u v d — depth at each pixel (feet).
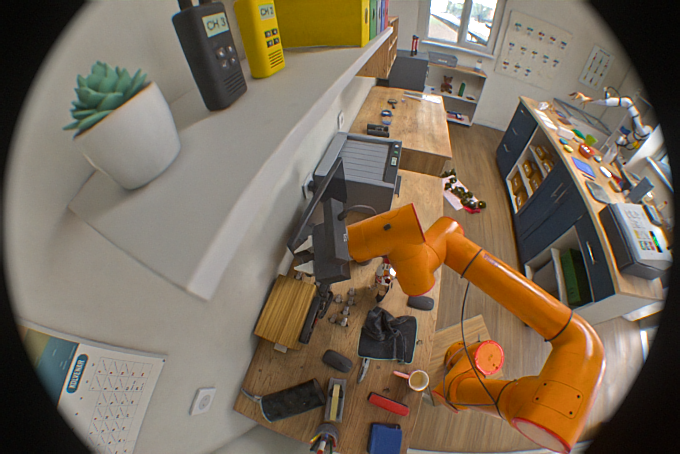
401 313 2.566
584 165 3.231
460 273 1.346
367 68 3.095
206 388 1.468
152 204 0.414
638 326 2.975
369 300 2.679
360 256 1.311
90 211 0.432
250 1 0.547
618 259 1.856
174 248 0.340
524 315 0.991
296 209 2.875
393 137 4.390
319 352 2.352
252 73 0.823
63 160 0.433
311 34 1.127
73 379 0.430
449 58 6.902
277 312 2.288
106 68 0.263
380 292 2.107
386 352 2.291
